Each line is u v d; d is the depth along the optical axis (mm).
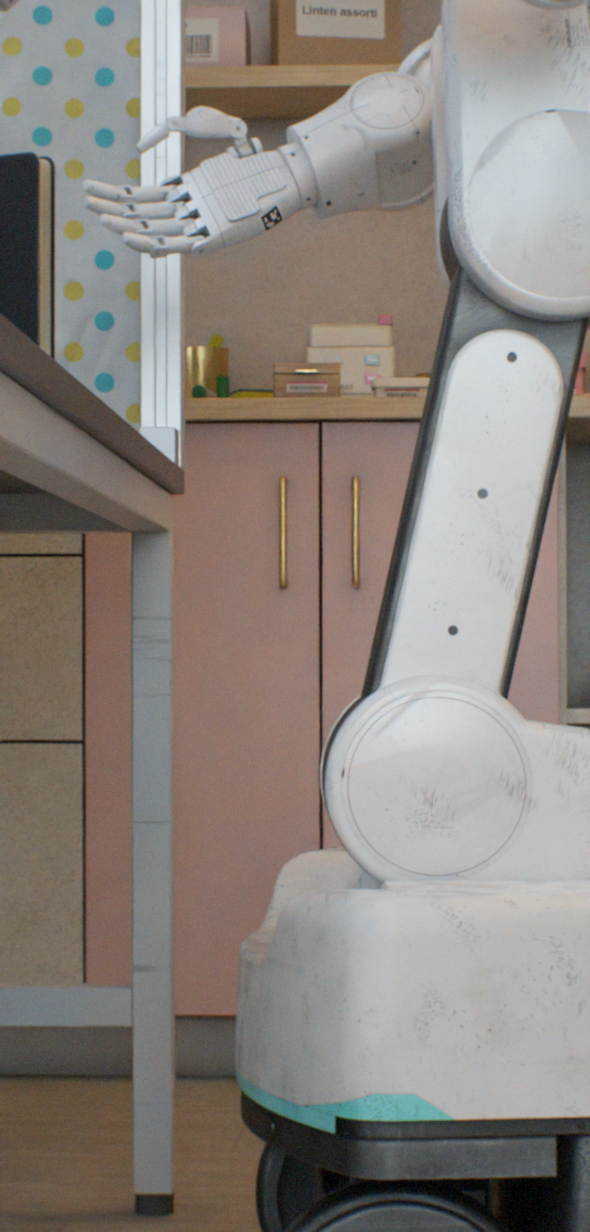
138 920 2659
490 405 1991
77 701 3502
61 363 2734
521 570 1989
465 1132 1780
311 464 3490
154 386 2674
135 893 2660
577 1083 1783
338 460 3488
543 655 3471
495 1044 1780
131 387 2737
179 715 3494
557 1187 1834
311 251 3899
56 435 1790
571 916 1800
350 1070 1779
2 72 2734
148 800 2661
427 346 3888
